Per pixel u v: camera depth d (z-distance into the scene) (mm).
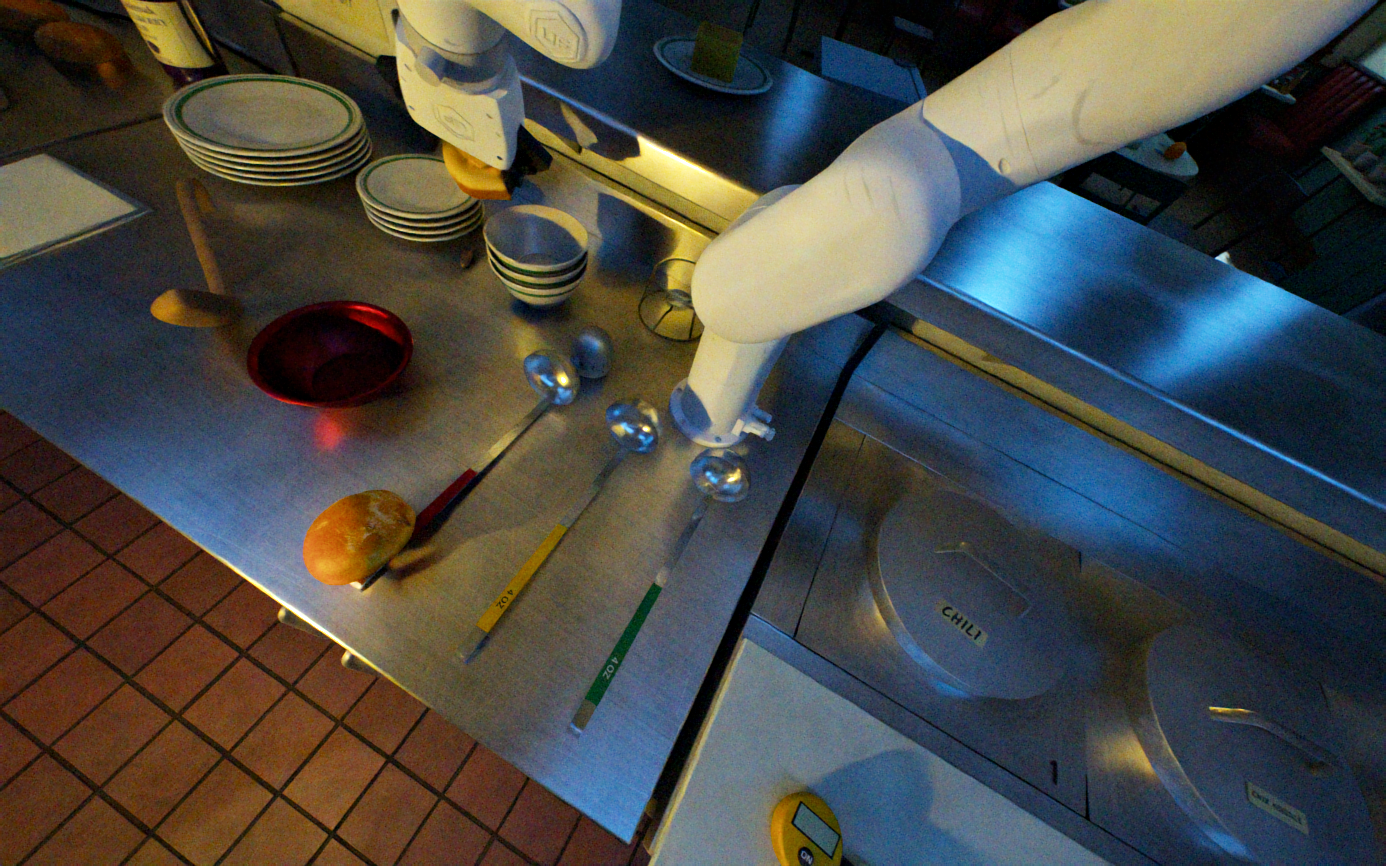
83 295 550
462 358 614
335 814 996
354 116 754
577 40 287
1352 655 654
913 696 497
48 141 670
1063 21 245
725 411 574
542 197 808
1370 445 482
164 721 1020
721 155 533
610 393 633
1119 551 669
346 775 1033
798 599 529
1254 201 4943
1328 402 514
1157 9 206
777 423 666
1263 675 562
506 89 382
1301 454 447
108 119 720
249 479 477
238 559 436
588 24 280
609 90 564
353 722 1085
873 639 522
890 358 707
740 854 384
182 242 622
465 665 428
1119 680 557
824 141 615
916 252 278
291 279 626
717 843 385
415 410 558
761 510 582
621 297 742
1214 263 667
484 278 702
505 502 519
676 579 512
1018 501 681
